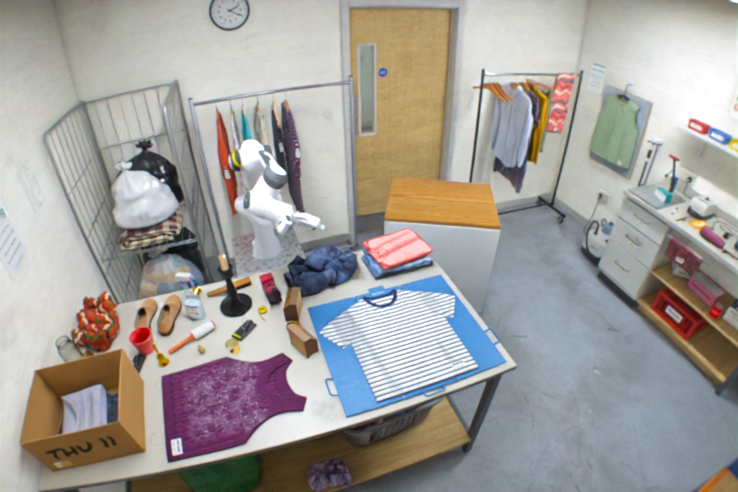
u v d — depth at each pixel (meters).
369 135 3.288
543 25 3.086
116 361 1.360
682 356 2.482
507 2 2.865
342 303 1.846
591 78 3.338
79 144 2.106
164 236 2.294
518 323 2.865
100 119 2.374
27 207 1.486
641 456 1.918
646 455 1.917
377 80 3.023
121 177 2.080
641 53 2.732
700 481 1.715
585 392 2.333
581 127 3.649
